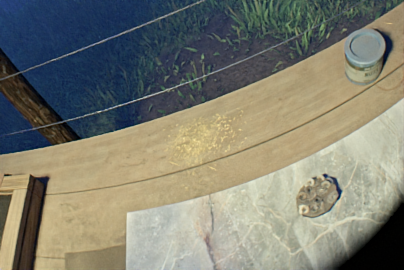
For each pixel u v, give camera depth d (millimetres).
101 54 2423
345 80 464
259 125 500
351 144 356
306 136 426
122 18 2707
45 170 630
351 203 274
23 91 939
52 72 2601
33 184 561
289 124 466
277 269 252
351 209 265
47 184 590
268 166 420
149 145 583
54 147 688
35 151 699
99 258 388
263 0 2075
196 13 2362
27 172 643
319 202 299
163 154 549
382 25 497
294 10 1812
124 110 1807
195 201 428
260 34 1810
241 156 465
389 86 386
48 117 995
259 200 374
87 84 2246
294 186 361
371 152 319
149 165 540
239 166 450
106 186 535
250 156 456
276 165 414
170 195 462
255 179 411
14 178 567
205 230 371
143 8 2756
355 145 350
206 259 322
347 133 379
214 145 513
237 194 403
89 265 380
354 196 280
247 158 455
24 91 942
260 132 486
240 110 552
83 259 394
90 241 427
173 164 518
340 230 248
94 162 601
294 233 291
